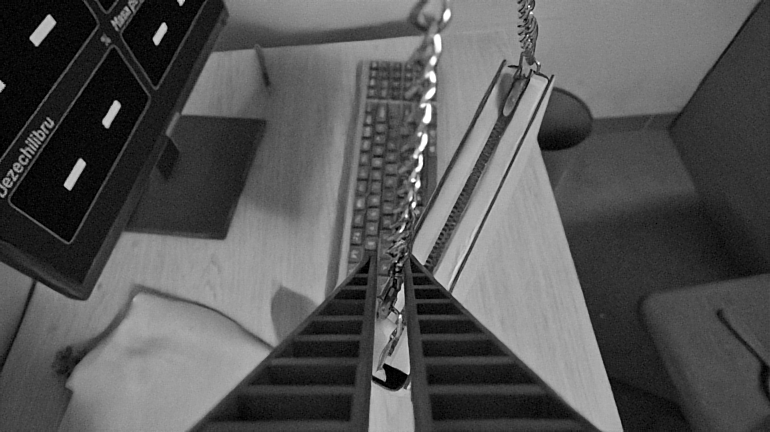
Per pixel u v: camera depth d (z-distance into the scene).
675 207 1.433
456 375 0.101
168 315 0.521
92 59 0.426
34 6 0.363
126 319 0.523
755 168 1.219
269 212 0.612
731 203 1.314
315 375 0.102
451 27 1.207
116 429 0.470
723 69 1.310
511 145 0.242
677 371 0.734
